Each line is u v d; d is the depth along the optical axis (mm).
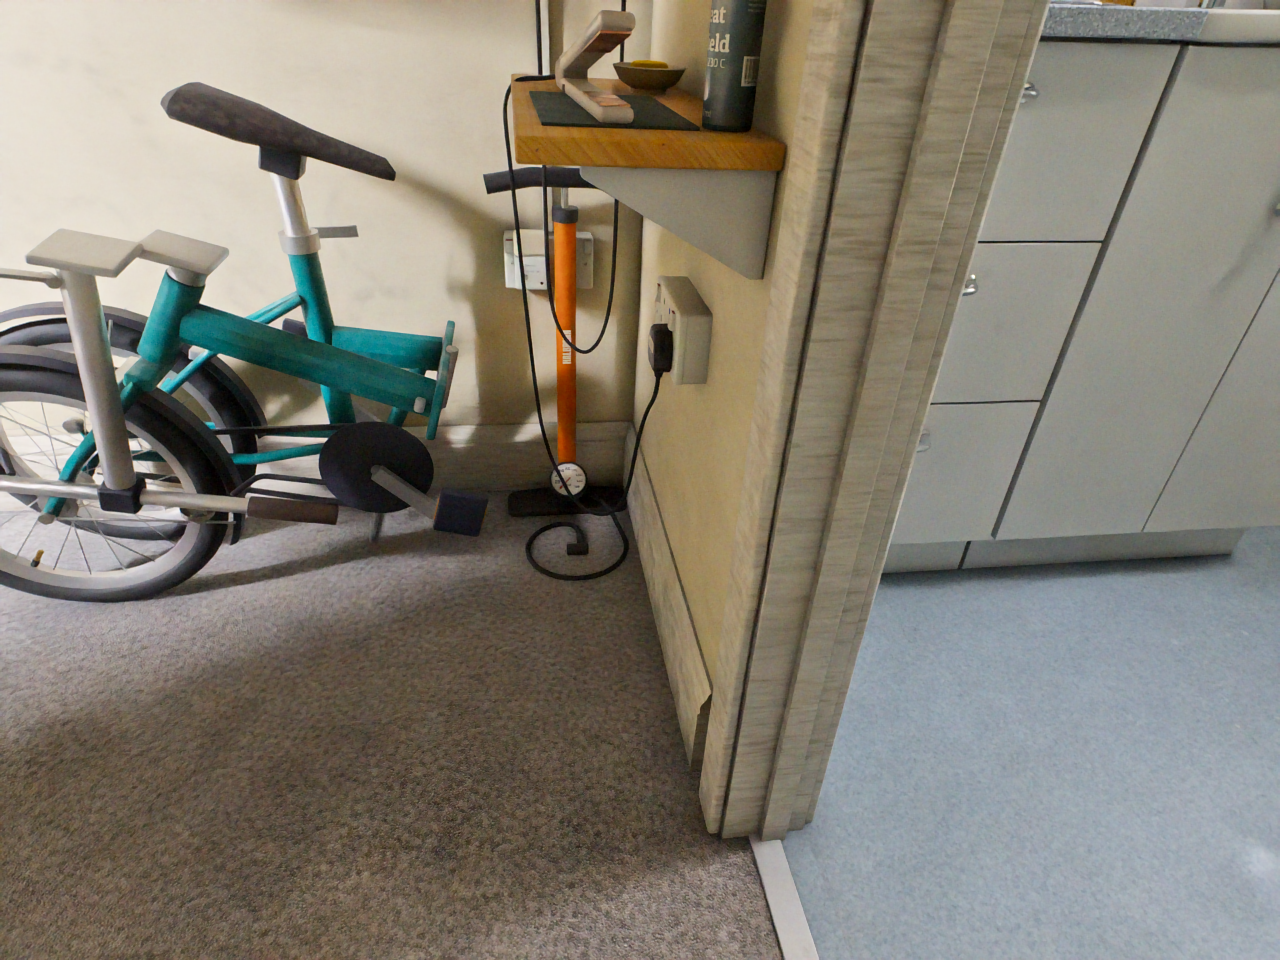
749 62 594
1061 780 981
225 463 1066
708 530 886
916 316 541
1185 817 947
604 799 919
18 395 971
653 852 865
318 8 1046
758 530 649
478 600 1209
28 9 1006
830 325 546
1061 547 1354
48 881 814
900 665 1136
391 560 1284
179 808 887
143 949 762
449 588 1230
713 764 840
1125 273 1018
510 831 878
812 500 632
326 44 1068
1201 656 1191
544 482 1490
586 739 992
